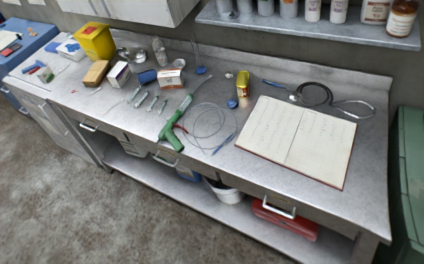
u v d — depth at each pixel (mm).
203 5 1411
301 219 1382
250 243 1624
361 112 1142
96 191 2075
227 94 1362
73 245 1814
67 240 1845
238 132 1187
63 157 2376
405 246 925
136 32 1833
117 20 1862
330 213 891
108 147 2120
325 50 1235
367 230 846
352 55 1187
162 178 1840
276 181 1000
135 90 1519
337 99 1215
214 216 1596
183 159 1250
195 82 1471
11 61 2062
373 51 1129
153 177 1858
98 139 2129
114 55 1800
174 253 1662
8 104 3081
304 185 970
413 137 1099
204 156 1133
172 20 1211
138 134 1286
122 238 1785
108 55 1754
